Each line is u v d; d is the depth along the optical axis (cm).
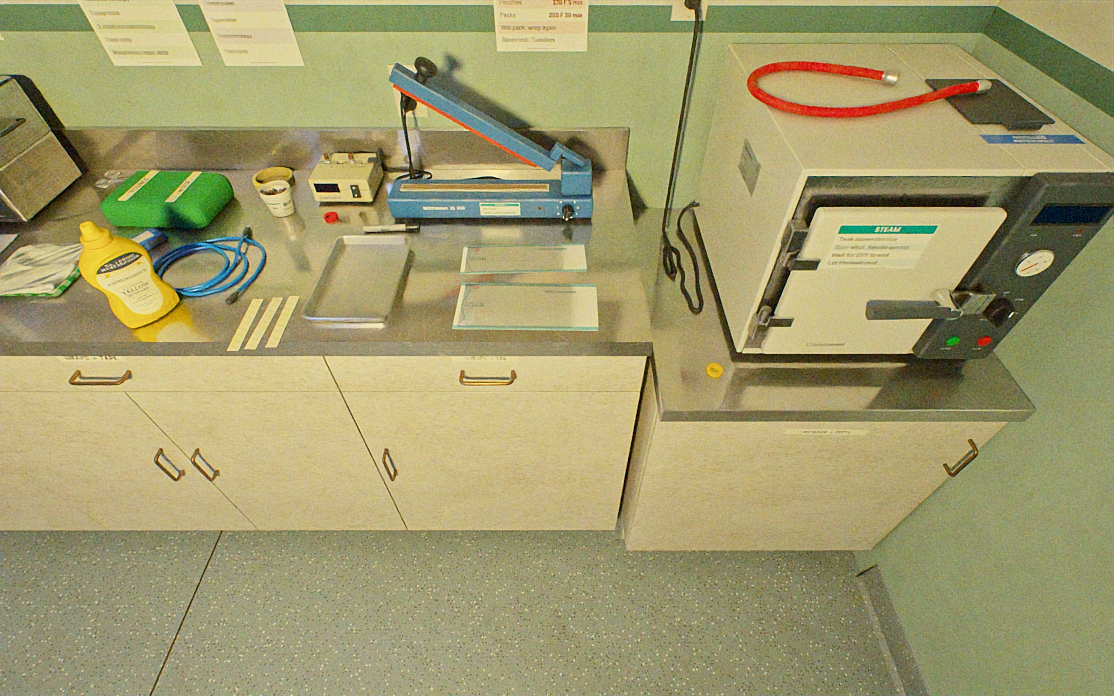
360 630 146.9
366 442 121.1
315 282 101.2
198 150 129.1
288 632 146.5
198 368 102.0
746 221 100.2
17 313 98.3
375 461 127.1
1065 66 94.0
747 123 99.7
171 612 149.9
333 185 118.7
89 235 84.6
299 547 162.3
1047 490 97.4
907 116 88.4
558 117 125.4
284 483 134.9
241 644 144.5
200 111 124.2
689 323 113.9
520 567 158.4
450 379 104.5
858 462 116.2
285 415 113.3
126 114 124.7
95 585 154.7
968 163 78.2
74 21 110.5
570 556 160.6
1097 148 81.3
